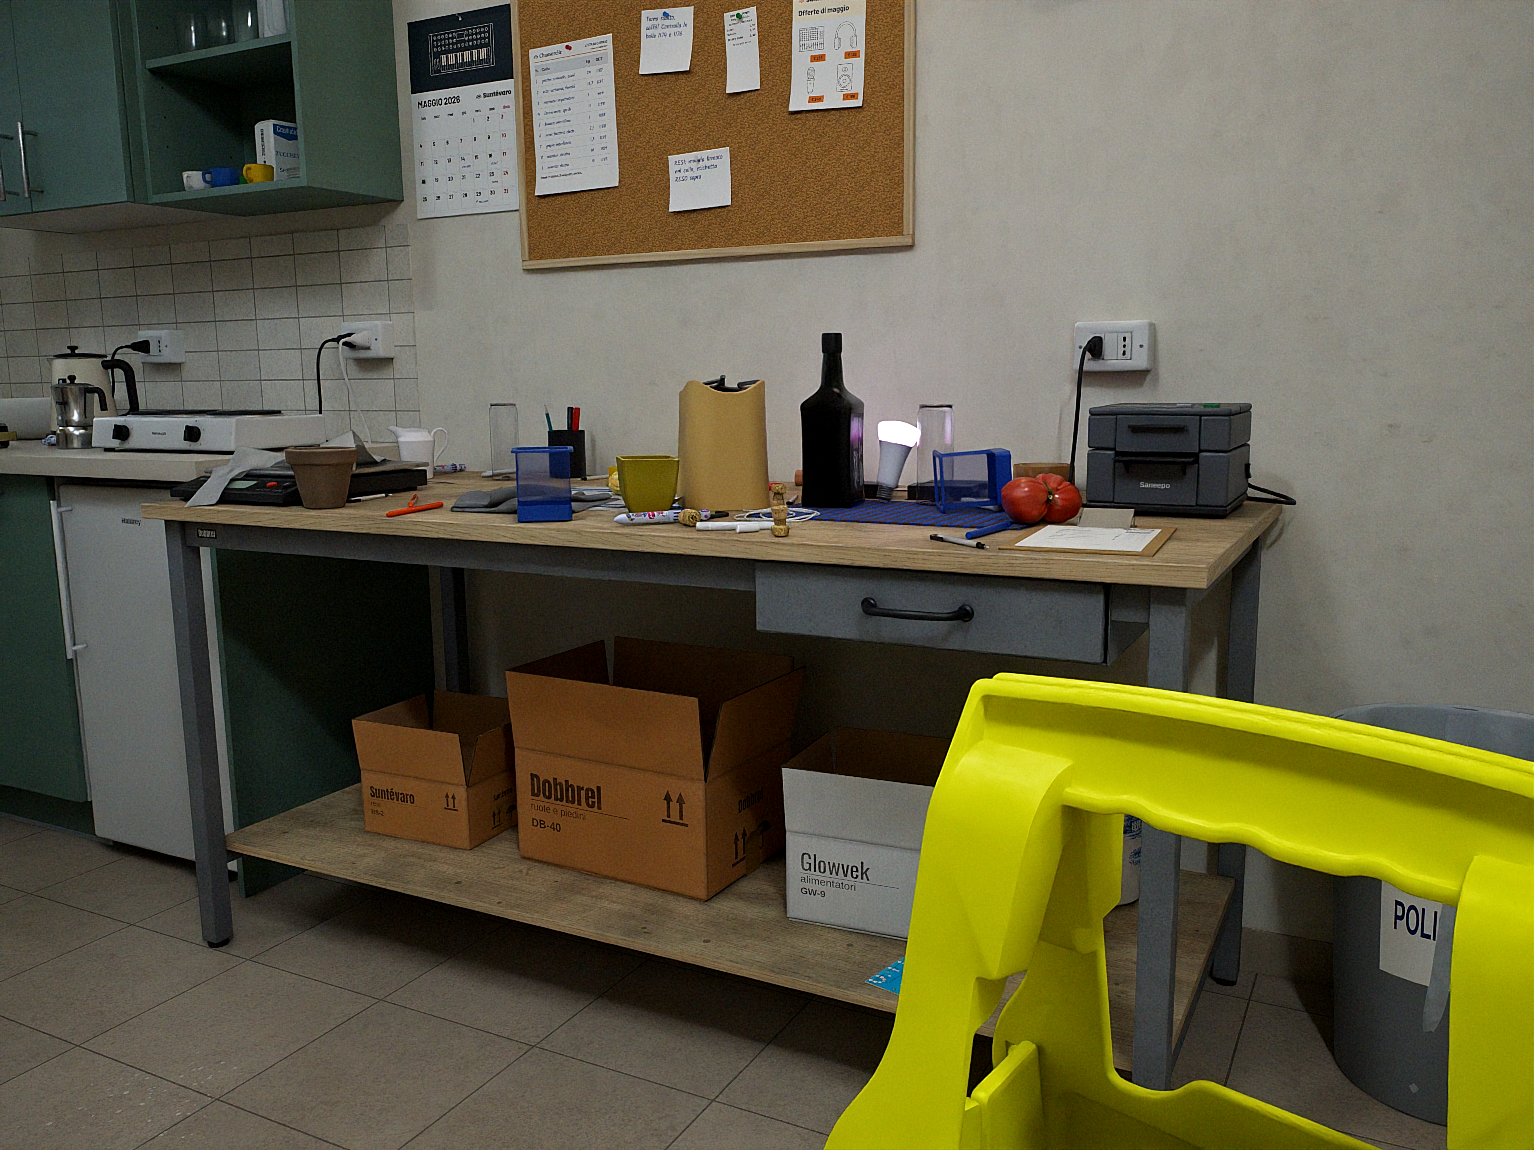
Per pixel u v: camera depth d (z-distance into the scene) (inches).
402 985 85.80
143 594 101.70
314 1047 78.01
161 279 127.67
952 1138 15.18
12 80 114.27
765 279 95.83
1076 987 17.86
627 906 79.46
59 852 110.79
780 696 84.26
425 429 102.92
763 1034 78.84
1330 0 75.31
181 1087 73.80
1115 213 83.00
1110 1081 17.97
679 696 77.74
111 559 102.98
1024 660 90.63
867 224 90.79
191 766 89.64
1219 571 56.77
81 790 109.43
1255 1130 16.44
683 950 73.33
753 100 93.56
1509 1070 11.17
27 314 138.90
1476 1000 11.39
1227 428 68.38
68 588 107.11
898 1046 15.81
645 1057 76.38
